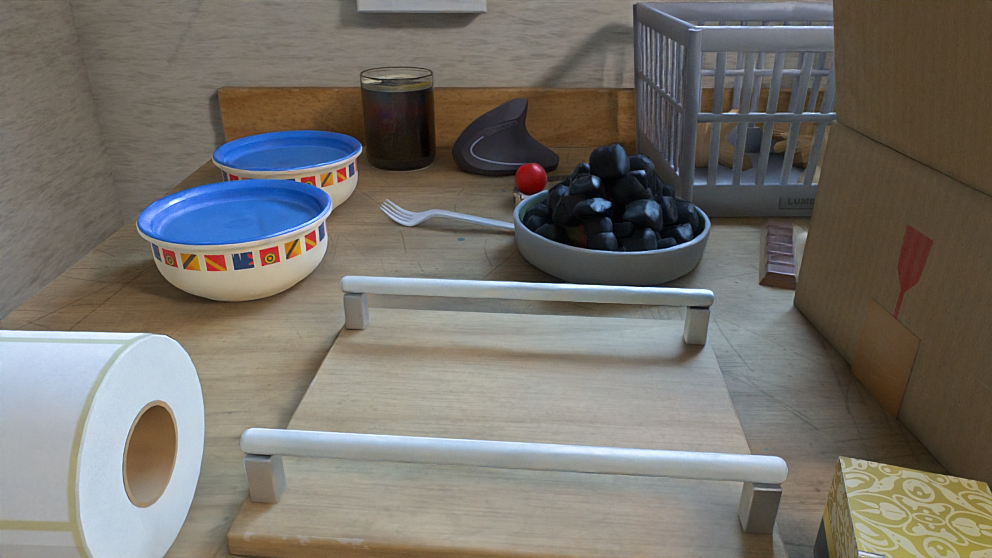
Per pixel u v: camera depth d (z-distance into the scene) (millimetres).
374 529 291
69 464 233
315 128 854
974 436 321
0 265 697
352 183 652
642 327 443
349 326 438
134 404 266
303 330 462
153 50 832
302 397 395
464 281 424
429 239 602
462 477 319
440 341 426
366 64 840
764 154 617
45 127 766
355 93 836
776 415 381
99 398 244
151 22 818
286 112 846
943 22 311
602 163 521
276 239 463
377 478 318
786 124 799
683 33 591
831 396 397
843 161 426
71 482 232
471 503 305
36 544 237
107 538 250
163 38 826
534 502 305
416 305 494
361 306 431
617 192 517
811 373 418
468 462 286
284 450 291
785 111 847
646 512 300
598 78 847
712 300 412
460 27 821
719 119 599
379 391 379
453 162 807
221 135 877
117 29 822
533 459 284
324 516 297
